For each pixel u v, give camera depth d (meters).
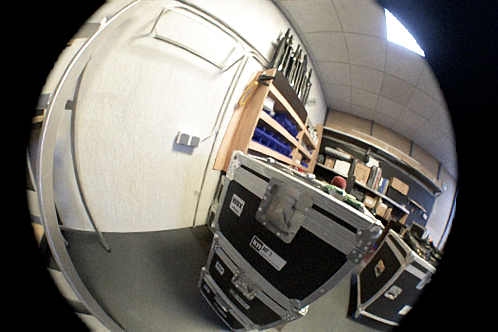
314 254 0.169
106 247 0.347
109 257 0.341
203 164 0.912
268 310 0.210
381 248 0.503
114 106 0.349
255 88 0.843
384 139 1.471
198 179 0.932
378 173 1.429
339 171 2.088
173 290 0.431
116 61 0.220
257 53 0.734
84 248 0.218
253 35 0.634
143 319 0.161
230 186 0.341
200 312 0.363
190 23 0.343
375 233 0.095
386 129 1.396
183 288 0.475
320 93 1.935
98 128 0.320
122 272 0.330
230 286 0.323
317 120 2.241
